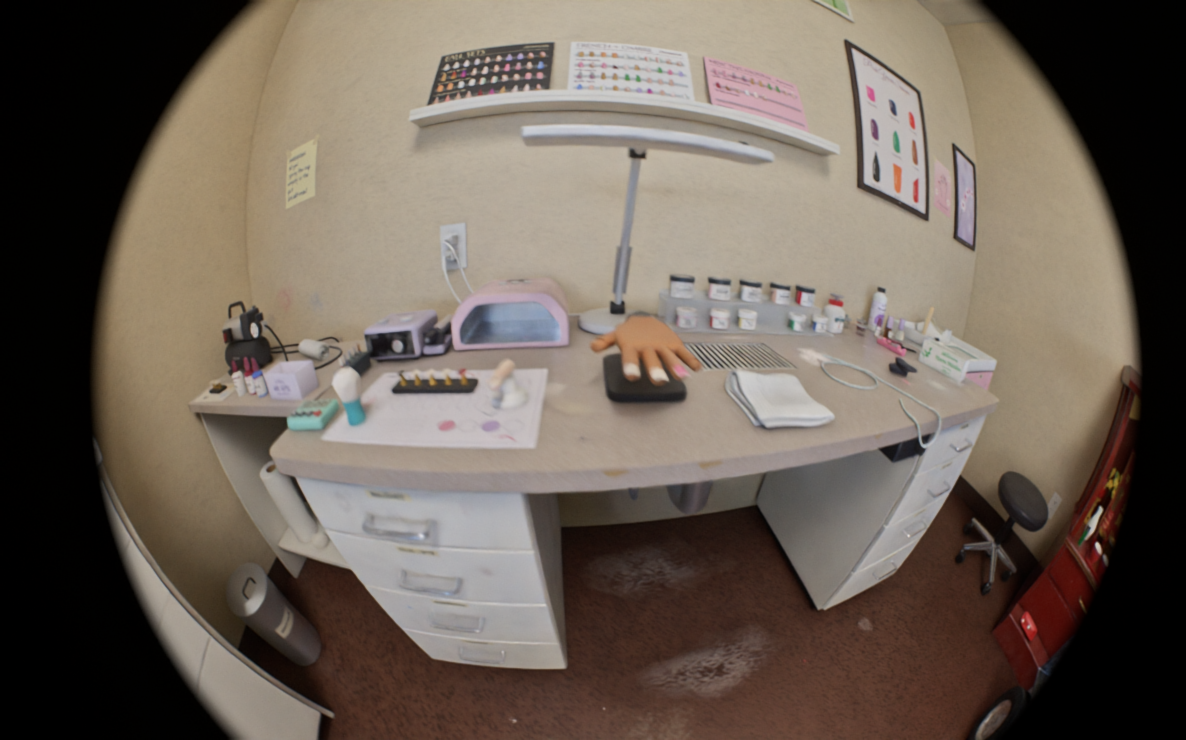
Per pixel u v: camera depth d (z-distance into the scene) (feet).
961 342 2.770
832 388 1.691
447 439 1.185
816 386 1.709
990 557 2.031
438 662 2.062
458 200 2.321
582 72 1.897
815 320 2.671
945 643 1.549
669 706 1.899
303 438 1.068
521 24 1.666
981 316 3.206
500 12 1.556
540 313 2.572
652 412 1.439
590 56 1.866
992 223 2.509
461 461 1.088
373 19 1.201
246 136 1.221
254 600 1.117
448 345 2.042
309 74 1.276
